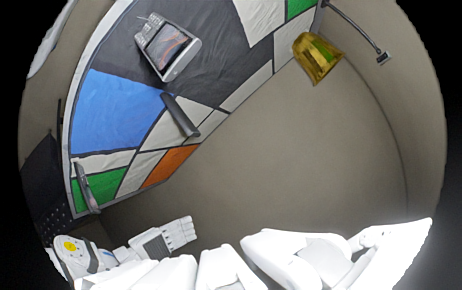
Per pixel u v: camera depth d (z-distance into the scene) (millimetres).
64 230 300
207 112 552
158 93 277
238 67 422
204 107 499
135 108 254
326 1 254
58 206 359
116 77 160
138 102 249
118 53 130
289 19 317
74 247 60
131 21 103
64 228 312
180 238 285
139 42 121
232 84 498
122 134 275
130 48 139
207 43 251
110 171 326
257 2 203
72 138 140
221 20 211
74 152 159
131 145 337
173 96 326
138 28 116
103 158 259
